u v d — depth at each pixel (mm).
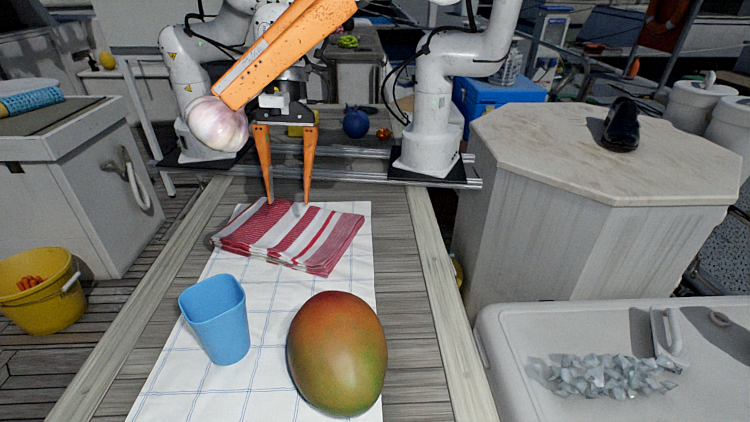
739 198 2349
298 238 628
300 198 760
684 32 4138
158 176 2502
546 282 1093
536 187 988
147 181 1894
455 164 844
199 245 628
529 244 1078
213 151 839
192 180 2461
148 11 1678
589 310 933
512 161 1013
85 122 1450
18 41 2481
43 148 1278
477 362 446
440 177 786
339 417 388
